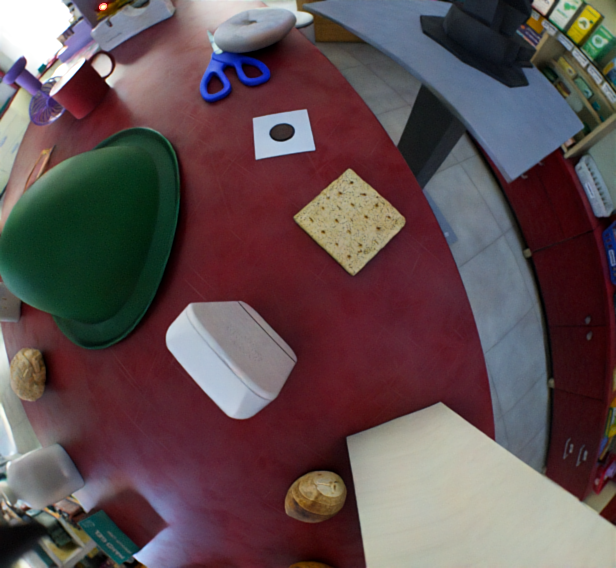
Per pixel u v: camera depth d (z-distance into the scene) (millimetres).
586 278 637
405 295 205
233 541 185
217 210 223
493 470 78
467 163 1223
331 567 156
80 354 221
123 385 214
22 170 284
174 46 268
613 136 280
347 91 229
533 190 864
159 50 272
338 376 202
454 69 226
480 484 76
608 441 346
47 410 219
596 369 558
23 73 112
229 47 212
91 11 225
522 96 216
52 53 819
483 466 87
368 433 186
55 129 280
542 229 899
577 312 732
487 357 1111
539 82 218
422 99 439
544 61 368
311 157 223
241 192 224
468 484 82
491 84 221
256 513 191
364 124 223
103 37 250
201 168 230
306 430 199
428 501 86
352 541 178
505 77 212
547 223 845
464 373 194
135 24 268
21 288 114
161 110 246
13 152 1296
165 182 225
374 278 208
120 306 215
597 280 557
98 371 217
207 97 231
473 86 221
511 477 64
